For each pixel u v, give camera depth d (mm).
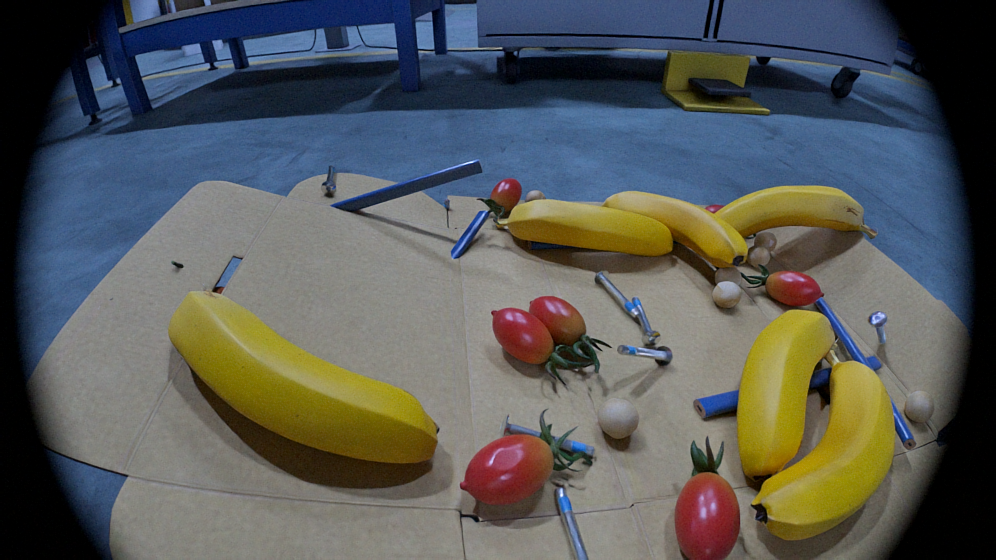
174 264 249
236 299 252
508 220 386
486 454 190
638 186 563
